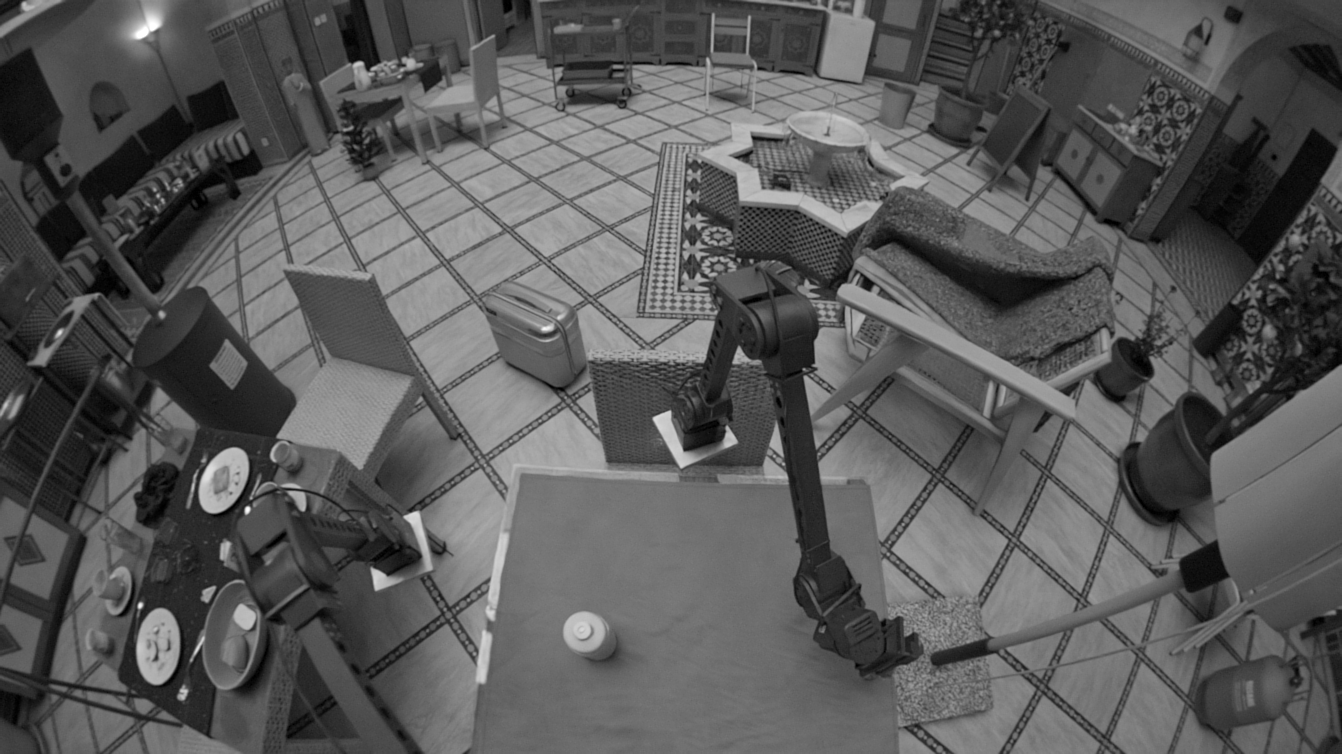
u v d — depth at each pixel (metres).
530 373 2.062
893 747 0.692
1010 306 1.749
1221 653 1.239
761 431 1.255
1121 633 1.401
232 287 2.501
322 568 0.398
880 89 4.888
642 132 3.645
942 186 3.416
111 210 2.341
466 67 5.128
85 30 1.451
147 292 1.110
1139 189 3.054
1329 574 0.224
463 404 2.005
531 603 0.848
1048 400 1.197
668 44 4.649
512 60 5.186
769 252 2.606
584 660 0.790
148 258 2.748
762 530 0.959
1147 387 2.241
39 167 0.512
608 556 0.915
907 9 4.392
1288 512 0.288
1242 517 0.367
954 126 3.851
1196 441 1.452
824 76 4.825
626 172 3.212
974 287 1.836
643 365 1.067
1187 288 3.037
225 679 0.620
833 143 2.289
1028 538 1.695
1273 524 0.308
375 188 3.176
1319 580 0.238
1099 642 1.393
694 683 0.774
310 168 3.534
